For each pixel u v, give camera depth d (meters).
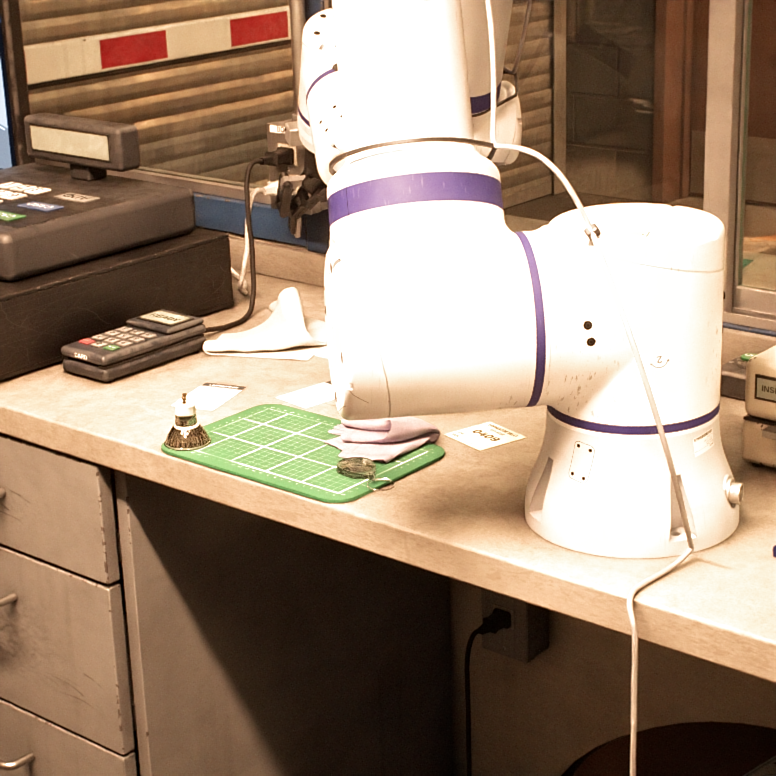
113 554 1.948
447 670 2.468
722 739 1.788
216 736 2.109
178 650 2.028
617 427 1.514
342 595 2.249
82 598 1.989
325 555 2.206
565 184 1.467
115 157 2.275
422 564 1.606
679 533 1.544
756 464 1.726
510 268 1.476
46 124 2.350
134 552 1.942
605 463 1.527
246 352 2.141
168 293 2.238
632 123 6.813
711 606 1.434
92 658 2.009
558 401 1.528
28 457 1.984
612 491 1.526
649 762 1.750
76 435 1.906
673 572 1.499
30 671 2.103
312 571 2.192
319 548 2.194
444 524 1.614
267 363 2.100
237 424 1.883
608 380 1.501
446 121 1.505
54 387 2.038
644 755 1.763
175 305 2.252
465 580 1.576
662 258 1.462
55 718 2.094
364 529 1.645
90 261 2.180
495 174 1.518
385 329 1.449
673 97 6.725
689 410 1.517
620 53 6.763
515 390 1.495
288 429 1.863
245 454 1.795
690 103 6.801
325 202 2.361
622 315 1.436
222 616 2.076
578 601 1.494
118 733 2.015
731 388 1.919
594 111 6.914
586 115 6.944
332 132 1.989
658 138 6.742
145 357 2.078
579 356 1.481
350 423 1.836
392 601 2.335
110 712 2.014
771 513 1.615
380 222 1.472
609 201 6.904
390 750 2.397
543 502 1.600
